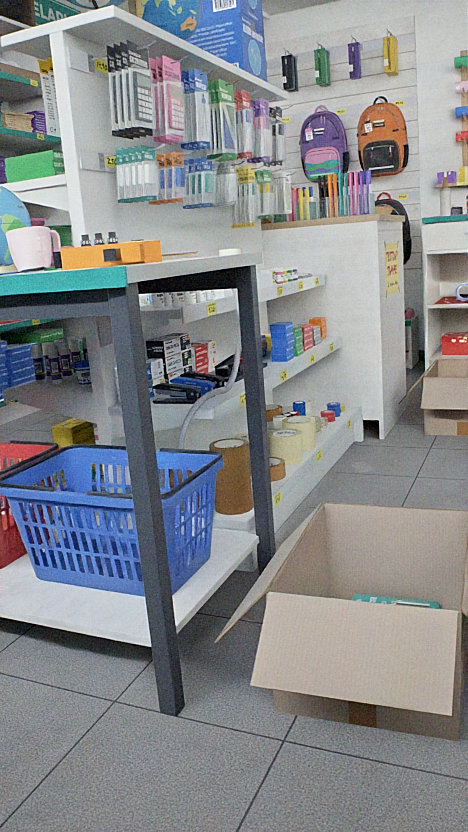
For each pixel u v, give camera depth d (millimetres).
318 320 2671
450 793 996
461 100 3971
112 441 1839
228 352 2511
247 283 1489
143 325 1712
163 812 1007
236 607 1589
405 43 4004
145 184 1689
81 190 1681
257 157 2402
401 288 3095
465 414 2742
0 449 1776
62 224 4153
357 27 4091
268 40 4344
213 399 1799
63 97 1630
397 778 1035
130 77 1607
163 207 2051
